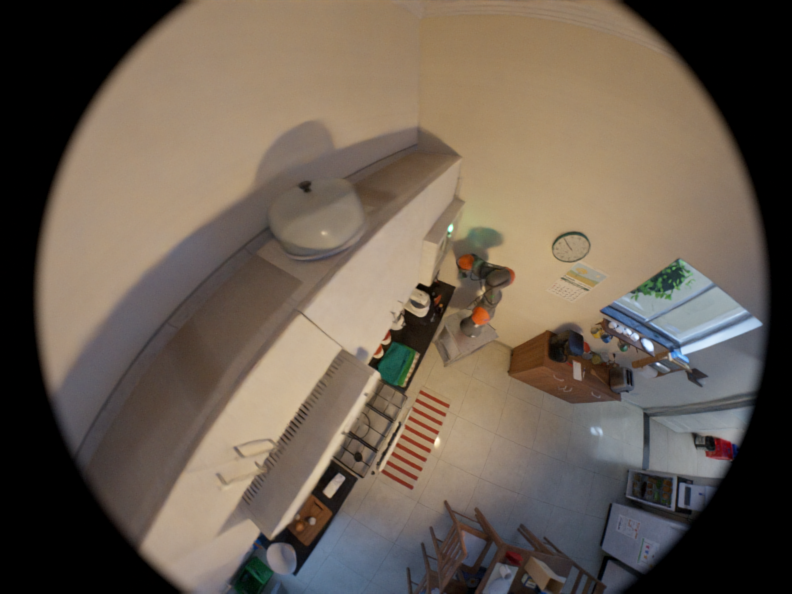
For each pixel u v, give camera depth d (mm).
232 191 337
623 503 1008
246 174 347
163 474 145
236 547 303
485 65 515
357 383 653
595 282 1023
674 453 1103
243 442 286
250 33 161
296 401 438
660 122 291
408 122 810
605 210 699
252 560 854
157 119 139
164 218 229
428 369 2294
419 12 390
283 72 270
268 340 307
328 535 1198
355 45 350
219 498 234
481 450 1714
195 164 239
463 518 1306
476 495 1437
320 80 355
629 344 1103
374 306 691
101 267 144
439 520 1312
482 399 2047
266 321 329
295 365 383
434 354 2407
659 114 276
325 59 322
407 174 735
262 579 712
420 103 784
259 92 261
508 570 595
